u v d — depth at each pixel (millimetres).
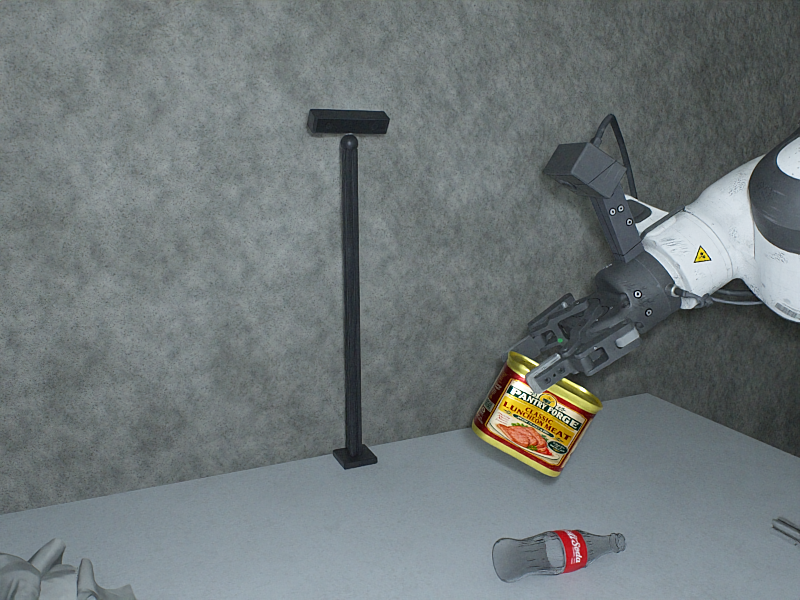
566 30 1487
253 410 1354
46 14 1070
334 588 796
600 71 1547
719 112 1729
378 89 1332
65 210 1140
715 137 1740
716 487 1034
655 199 1694
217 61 1195
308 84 1272
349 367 1089
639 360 1781
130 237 1192
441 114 1400
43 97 1092
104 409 1231
